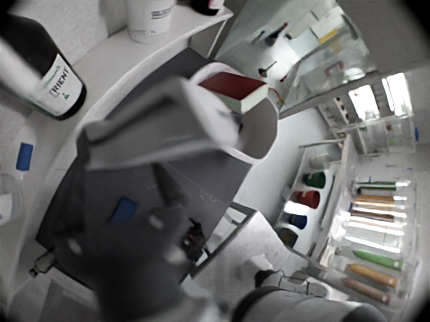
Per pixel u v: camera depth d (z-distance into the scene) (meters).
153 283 0.056
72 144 0.318
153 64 0.436
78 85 0.143
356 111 1.993
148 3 0.127
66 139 0.166
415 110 0.935
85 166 0.118
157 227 0.082
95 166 0.108
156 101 0.058
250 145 0.574
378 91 1.353
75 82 0.134
